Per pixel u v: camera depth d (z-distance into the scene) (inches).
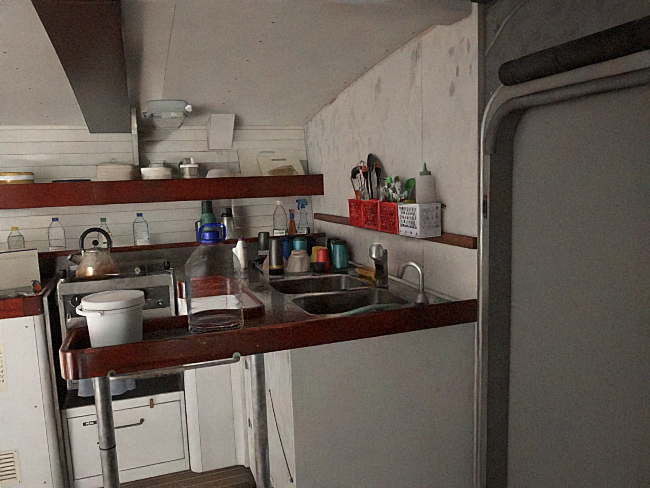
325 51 89.39
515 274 71.96
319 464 68.60
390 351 70.46
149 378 105.85
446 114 77.72
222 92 109.70
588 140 58.59
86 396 97.55
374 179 103.14
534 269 68.36
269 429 80.77
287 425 69.49
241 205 135.27
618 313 56.49
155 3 65.73
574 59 52.74
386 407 71.22
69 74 85.55
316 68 98.71
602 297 58.37
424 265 87.13
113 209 124.68
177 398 98.72
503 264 72.04
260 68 96.39
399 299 84.36
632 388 55.44
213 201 132.88
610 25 51.38
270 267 105.96
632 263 54.41
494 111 67.66
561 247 63.63
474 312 73.86
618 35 47.43
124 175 117.50
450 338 73.63
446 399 74.57
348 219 115.46
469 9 69.61
